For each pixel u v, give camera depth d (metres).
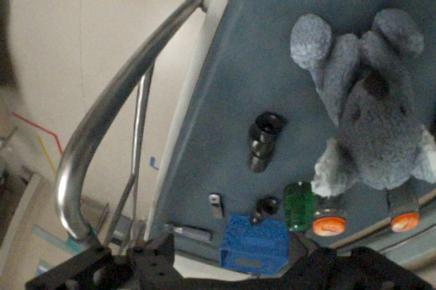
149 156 2.019
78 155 0.168
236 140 0.472
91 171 2.577
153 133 1.767
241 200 0.652
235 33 0.305
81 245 0.232
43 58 1.374
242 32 0.302
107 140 1.987
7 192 5.764
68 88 1.576
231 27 0.301
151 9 1.022
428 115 0.300
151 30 1.118
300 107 0.376
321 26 0.235
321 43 0.231
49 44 1.267
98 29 1.148
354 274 0.091
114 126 1.809
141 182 2.438
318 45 0.229
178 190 0.688
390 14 0.194
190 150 0.530
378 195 0.506
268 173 0.532
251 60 0.333
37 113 1.943
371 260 0.082
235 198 0.650
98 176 2.627
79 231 0.205
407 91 0.214
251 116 0.417
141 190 2.593
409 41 0.179
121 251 0.689
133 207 0.662
